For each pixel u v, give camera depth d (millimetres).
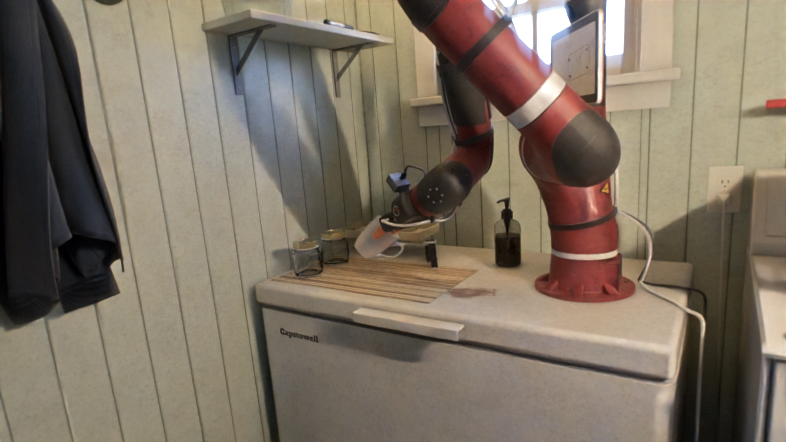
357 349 1187
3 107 782
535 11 1451
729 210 1234
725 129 1208
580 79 974
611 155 821
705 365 1344
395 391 1148
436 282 1224
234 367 1364
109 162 1056
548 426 949
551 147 824
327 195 1647
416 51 1602
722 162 1225
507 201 1291
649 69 1255
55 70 832
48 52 824
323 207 1634
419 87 1624
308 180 1568
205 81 1239
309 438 1362
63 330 1000
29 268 809
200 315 1264
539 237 1525
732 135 1202
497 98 814
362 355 1182
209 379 1298
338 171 1687
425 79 1606
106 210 898
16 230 803
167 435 1206
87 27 1007
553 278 1095
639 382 836
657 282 1105
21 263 811
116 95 1061
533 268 1281
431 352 1066
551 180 929
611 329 882
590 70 926
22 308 882
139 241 1121
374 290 1199
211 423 1311
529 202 1519
